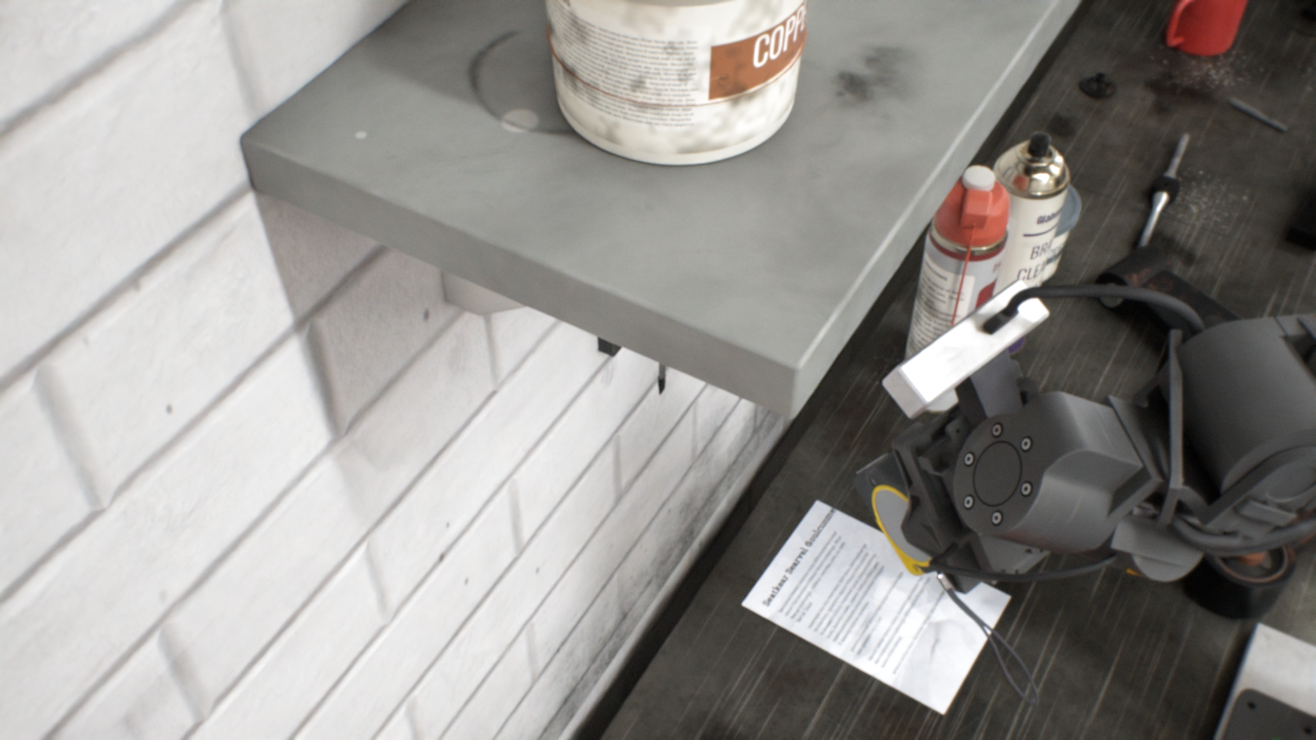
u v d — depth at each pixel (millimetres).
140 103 446
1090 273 1392
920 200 472
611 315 447
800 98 506
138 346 487
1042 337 1332
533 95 506
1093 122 1555
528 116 498
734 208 465
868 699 1071
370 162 480
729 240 455
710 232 457
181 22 448
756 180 475
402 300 627
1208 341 641
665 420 1001
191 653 586
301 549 631
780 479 1214
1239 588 1091
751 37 446
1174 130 1546
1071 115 1563
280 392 571
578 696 1064
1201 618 1123
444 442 714
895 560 1156
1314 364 652
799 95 507
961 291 1154
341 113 498
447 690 838
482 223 459
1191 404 638
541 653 957
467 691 866
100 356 472
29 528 474
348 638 702
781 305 434
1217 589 1105
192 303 503
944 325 1186
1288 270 1396
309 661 676
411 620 758
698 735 1049
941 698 1071
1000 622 1118
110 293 465
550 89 509
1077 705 1069
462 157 482
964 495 655
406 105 501
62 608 504
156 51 443
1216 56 1639
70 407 469
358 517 665
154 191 465
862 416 1263
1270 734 1027
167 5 440
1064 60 1633
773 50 458
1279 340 636
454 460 731
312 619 663
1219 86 1600
